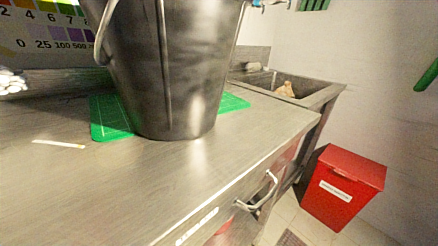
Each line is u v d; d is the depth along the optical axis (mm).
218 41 256
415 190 911
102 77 570
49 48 476
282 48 1193
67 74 507
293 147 508
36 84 474
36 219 193
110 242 175
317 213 1081
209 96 312
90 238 178
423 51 768
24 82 368
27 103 449
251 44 1079
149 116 301
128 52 235
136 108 299
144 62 239
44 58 481
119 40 228
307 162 1203
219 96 346
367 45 879
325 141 1153
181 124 316
